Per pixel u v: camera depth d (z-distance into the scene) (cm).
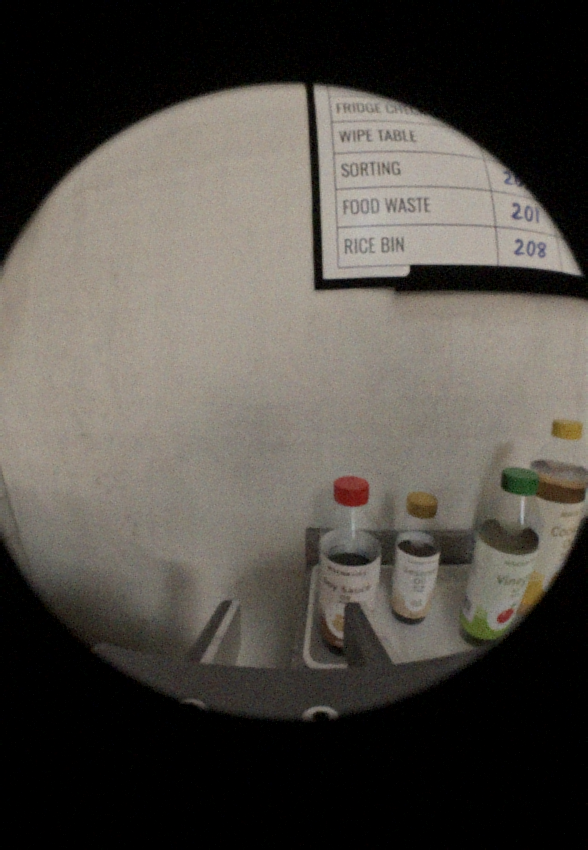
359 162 34.1
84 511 50.7
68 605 57.4
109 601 54.0
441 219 33.8
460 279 30.2
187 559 48.6
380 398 39.5
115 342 44.2
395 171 33.6
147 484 47.3
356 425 40.5
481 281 30.5
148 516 48.4
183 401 43.9
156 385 44.2
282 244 38.2
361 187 34.6
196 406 43.7
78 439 48.3
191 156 37.9
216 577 48.2
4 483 54.1
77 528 51.8
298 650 28.3
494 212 32.5
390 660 6.5
